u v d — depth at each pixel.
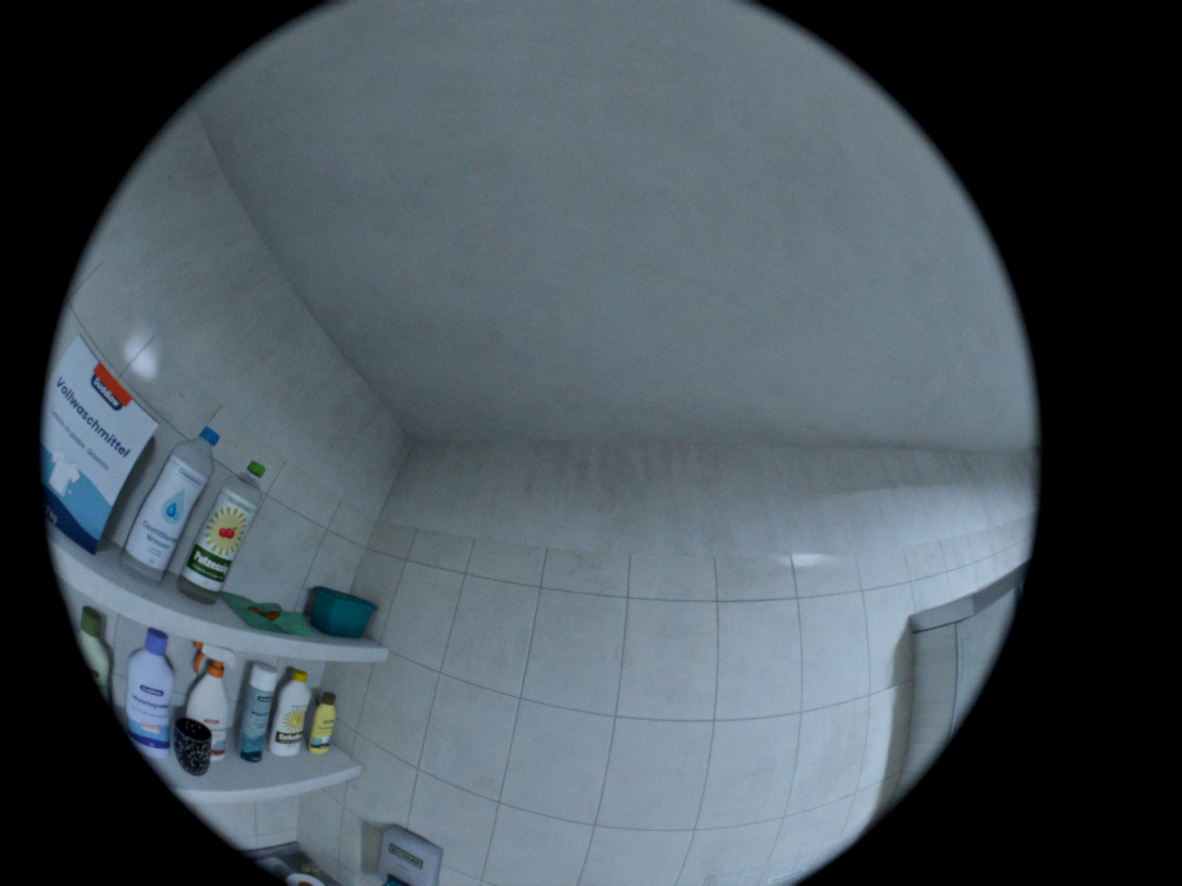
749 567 0.509
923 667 0.184
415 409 0.829
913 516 0.401
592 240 0.373
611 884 0.161
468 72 0.175
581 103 0.208
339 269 0.451
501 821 0.296
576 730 0.405
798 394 0.508
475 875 0.198
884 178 0.120
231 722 0.249
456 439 0.935
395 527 0.780
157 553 0.176
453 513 0.767
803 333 0.394
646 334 0.496
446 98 0.206
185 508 0.233
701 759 0.313
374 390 0.781
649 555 0.587
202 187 0.184
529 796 0.329
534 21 0.109
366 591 0.670
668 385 0.588
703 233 0.321
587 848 0.236
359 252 0.420
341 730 0.435
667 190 0.285
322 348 0.598
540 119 0.233
